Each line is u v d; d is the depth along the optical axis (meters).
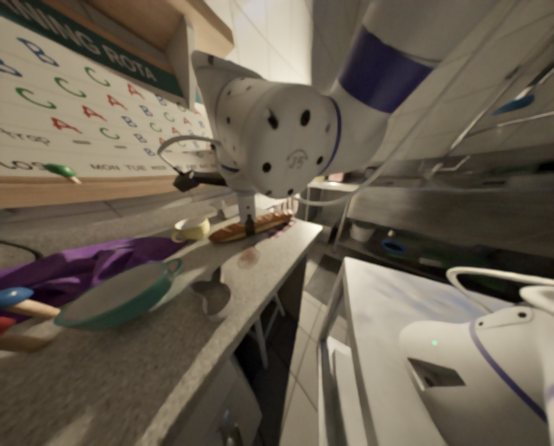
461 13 0.107
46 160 0.325
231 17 0.514
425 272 1.058
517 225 0.749
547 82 0.951
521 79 0.971
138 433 0.145
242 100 0.106
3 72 0.296
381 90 0.130
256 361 0.768
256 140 0.090
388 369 0.222
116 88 0.357
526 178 0.960
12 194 0.295
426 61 0.120
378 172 0.156
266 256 0.328
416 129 0.133
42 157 0.322
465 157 1.116
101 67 0.343
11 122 0.304
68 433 0.155
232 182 0.253
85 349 0.201
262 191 0.125
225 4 0.497
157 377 0.168
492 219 0.770
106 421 0.154
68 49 0.322
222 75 0.152
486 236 0.805
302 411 0.652
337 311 0.536
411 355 0.219
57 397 0.173
